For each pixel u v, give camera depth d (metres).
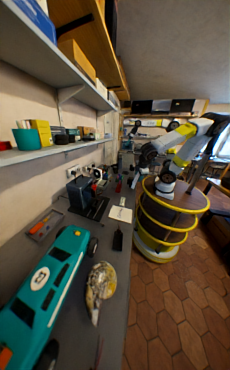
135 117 2.439
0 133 0.336
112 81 0.847
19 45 0.243
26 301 0.175
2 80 0.314
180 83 1.491
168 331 0.574
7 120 0.349
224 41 0.768
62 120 0.601
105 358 0.181
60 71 0.360
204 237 1.181
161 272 0.862
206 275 0.836
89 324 0.219
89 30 0.407
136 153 2.370
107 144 1.932
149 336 0.558
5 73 0.318
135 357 0.496
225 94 1.707
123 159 2.575
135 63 1.115
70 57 0.364
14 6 0.169
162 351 0.513
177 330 0.577
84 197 0.557
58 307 0.194
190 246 1.081
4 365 0.126
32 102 0.422
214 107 2.246
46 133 0.377
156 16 0.633
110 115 1.845
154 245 0.936
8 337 0.148
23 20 0.186
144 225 0.924
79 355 0.183
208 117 0.392
